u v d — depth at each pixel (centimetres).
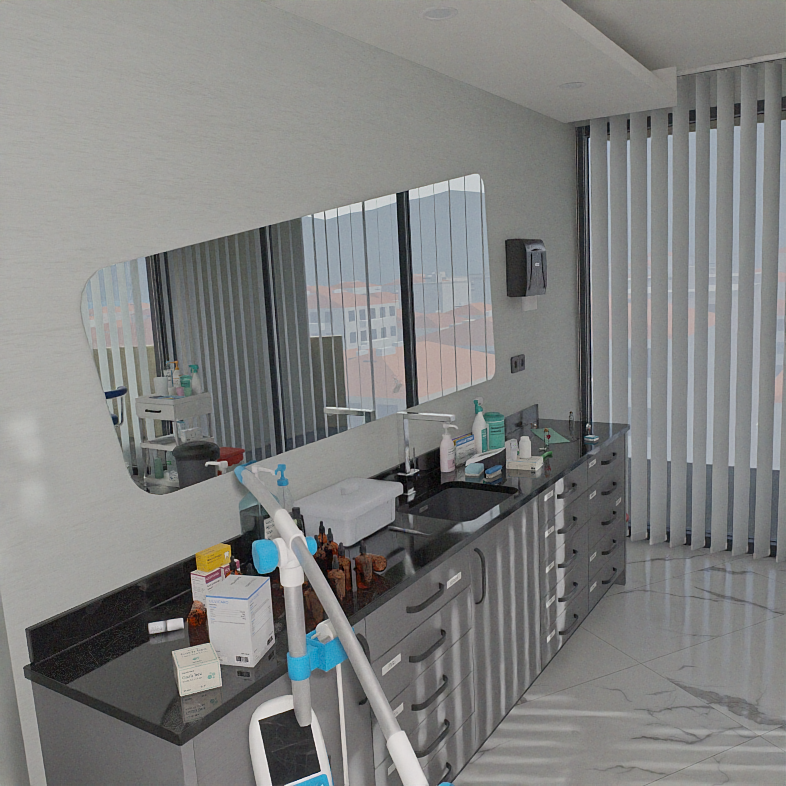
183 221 200.8
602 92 361.9
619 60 311.7
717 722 276.7
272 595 198.8
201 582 192.0
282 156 232.6
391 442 292.5
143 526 194.0
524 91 352.6
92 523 181.0
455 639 236.0
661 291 430.4
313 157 245.2
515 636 276.9
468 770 258.0
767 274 396.6
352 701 189.4
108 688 155.8
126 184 185.0
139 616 189.8
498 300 369.0
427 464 312.3
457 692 238.9
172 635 178.5
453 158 324.6
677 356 428.6
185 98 199.3
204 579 191.2
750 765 251.7
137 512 192.2
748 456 421.6
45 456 169.9
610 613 369.7
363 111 267.5
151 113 190.3
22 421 164.9
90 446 179.7
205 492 211.7
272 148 228.6
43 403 168.9
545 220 416.1
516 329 388.8
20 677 166.7
